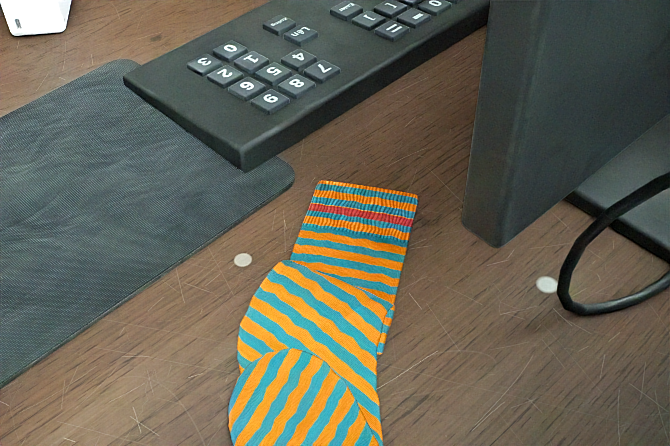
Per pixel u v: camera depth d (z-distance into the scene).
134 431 0.384
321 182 0.498
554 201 0.338
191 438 0.381
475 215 0.323
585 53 0.282
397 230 0.469
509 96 0.275
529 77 0.265
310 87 0.529
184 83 0.547
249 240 0.468
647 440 0.376
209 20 0.632
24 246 0.462
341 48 0.568
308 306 0.420
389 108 0.552
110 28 0.626
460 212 0.481
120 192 0.492
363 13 0.596
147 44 0.610
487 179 0.306
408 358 0.410
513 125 0.281
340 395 0.390
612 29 0.287
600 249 0.459
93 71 0.580
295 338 0.413
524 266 0.451
